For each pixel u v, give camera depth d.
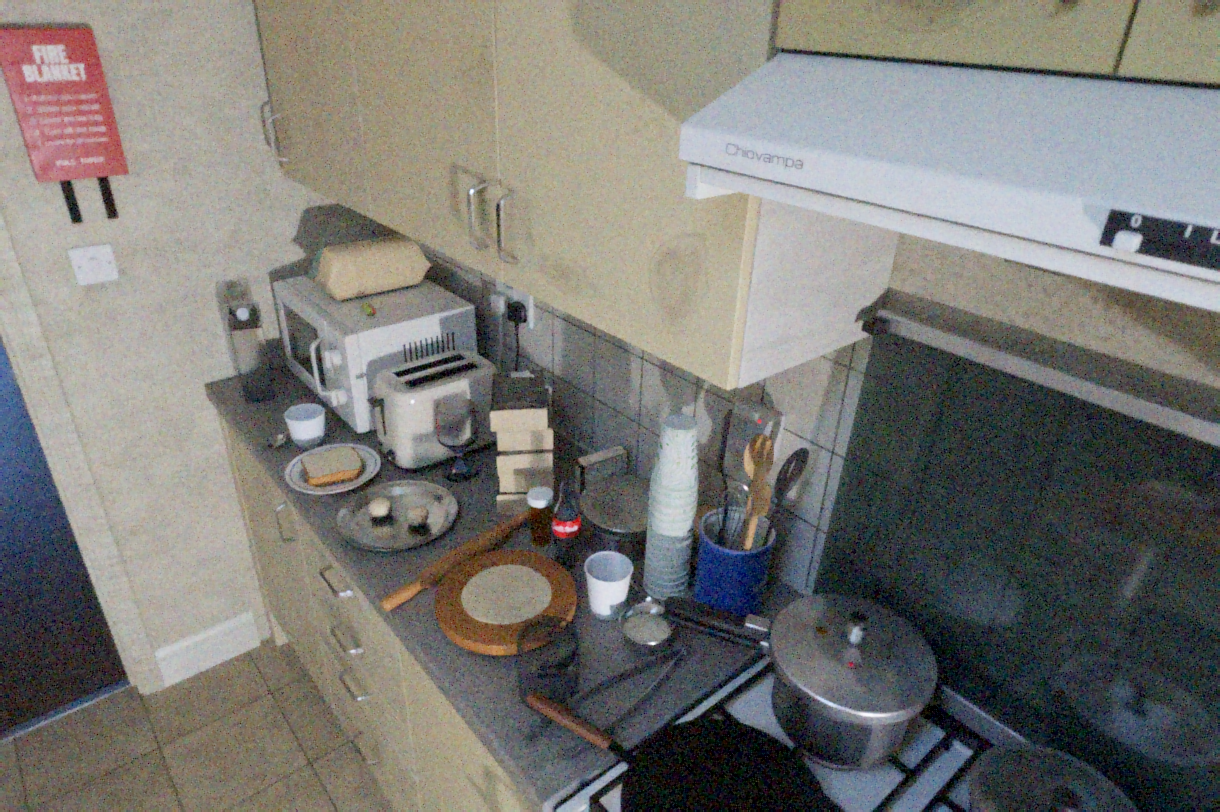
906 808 1.016
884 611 1.100
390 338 1.716
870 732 0.982
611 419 1.657
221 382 2.007
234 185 1.870
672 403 1.485
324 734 2.120
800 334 0.956
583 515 1.422
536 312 1.766
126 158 1.704
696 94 0.811
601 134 0.944
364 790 1.974
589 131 0.960
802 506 1.299
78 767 2.006
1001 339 0.958
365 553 1.411
